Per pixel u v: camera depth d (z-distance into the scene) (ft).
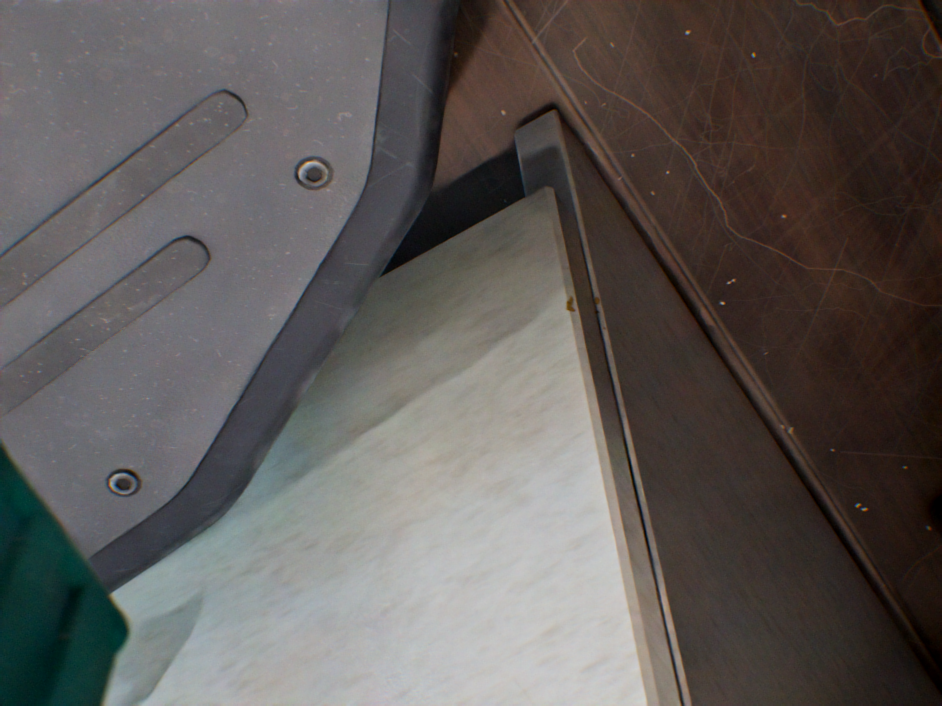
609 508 1.558
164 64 1.346
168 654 1.750
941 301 2.514
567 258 1.895
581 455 1.631
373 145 1.392
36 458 1.527
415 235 2.414
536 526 1.592
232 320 1.466
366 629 1.615
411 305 1.982
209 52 1.343
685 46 2.291
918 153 2.390
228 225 1.420
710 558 1.782
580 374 1.722
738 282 2.480
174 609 1.800
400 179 1.411
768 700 1.703
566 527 1.570
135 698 1.726
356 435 1.853
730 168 2.386
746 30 2.284
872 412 2.608
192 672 1.707
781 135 2.365
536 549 1.570
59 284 1.440
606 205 2.261
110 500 1.554
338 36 1.342
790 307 2.506
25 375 1.478
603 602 1.476
